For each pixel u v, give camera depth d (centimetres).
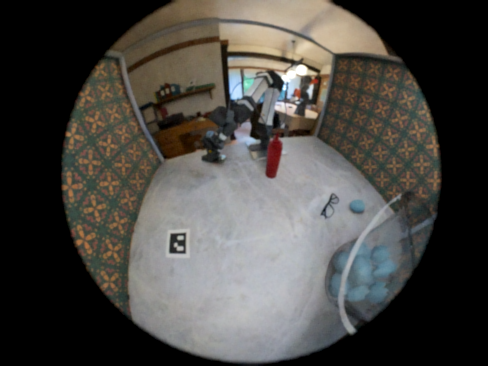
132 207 24.8
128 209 22.3
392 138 19.6
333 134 60.5
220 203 34.9
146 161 40.3
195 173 46.3
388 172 25.0
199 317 7.7
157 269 15.1
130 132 26.9
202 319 7.4
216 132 37.0
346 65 24.7
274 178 43.3
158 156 50.5
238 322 8.2
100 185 11.0
